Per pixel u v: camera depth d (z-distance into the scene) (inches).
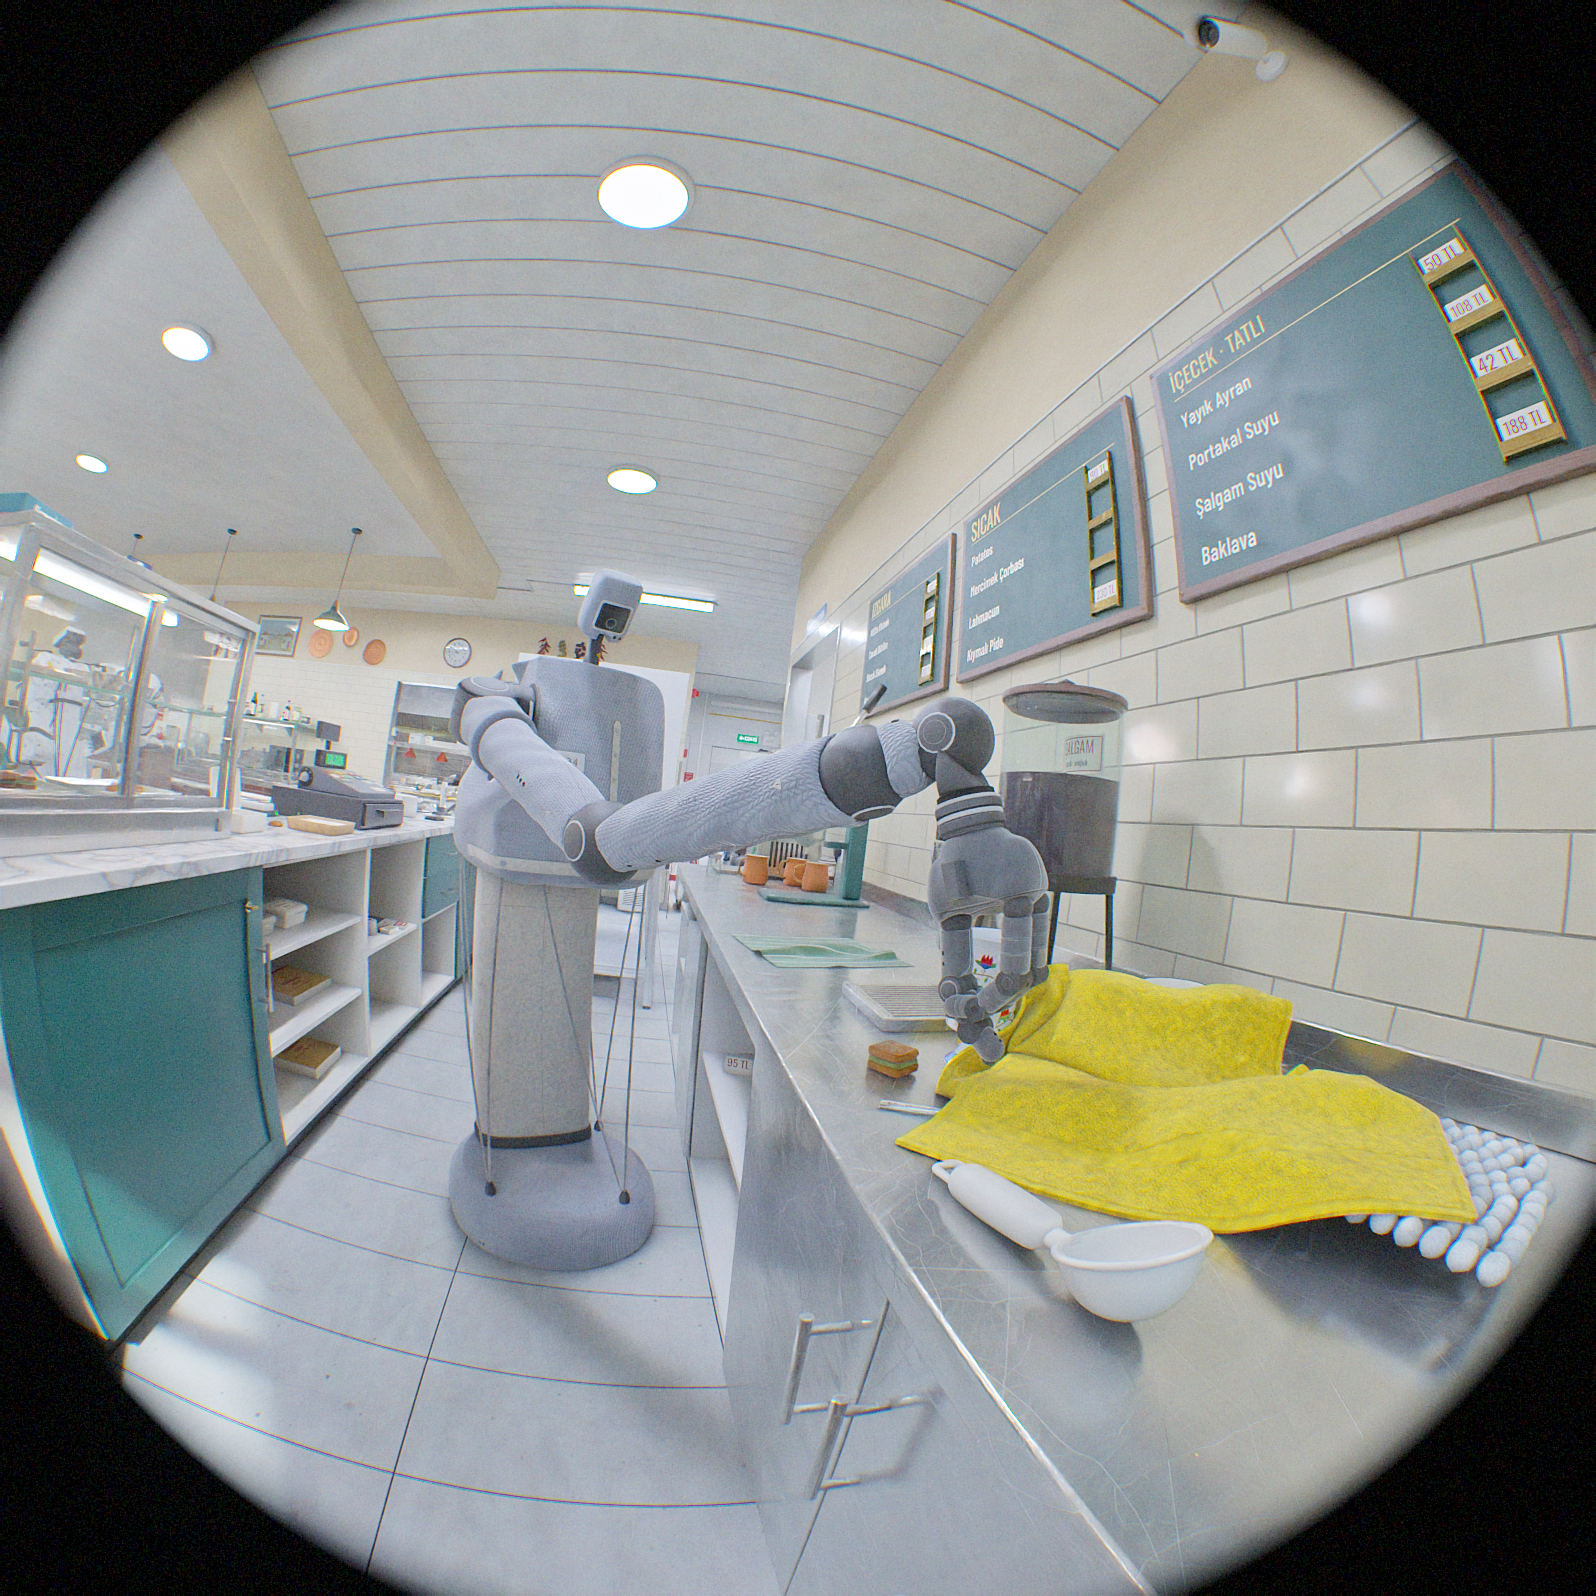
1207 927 30.72
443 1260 38.84
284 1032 47.60
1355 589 21.85
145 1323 14.36
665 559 174.05
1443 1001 15.05
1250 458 27.43
